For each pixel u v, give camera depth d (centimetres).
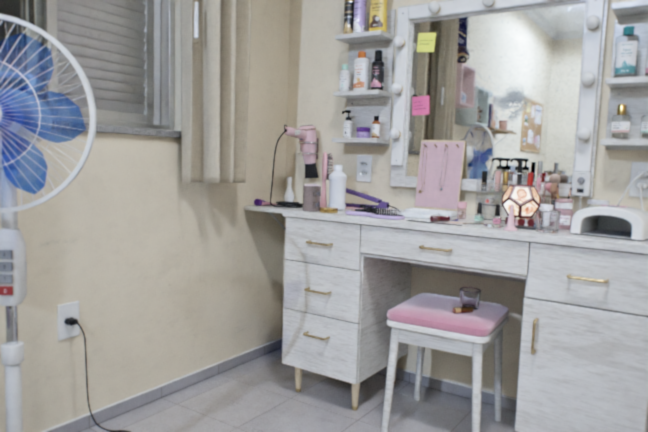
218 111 208.6
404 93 231.0
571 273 162.3
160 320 217.1
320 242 211.3
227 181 218.8
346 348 207.8
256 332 266.7
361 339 207.1
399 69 231.5
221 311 245.3
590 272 159.4
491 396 223.5
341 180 221.9
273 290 274.9
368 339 211.7
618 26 189.8
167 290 218.8
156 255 212.8
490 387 224.2
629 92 189.2
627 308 154.8
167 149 213.0
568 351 164.2
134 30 206.9
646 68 180.1
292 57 268.2
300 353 220.1
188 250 226.2
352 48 248.1
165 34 218.2
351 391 232.4
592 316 159.9
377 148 245.7
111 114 201.6
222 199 240.0
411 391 234.5
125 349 204.6
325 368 213.8
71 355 186.6
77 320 183.4
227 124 216.6
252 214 257.1
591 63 191.3
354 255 203.2
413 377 242.3
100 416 197.2
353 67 248.4
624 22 188.7
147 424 197.9
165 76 219.8
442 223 185.5
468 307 191.9
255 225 259.5
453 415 213.3
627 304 154.7
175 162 216.8
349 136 243.7
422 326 186.8
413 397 228.5
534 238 166.4
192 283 229.5
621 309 155.6
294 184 272.5
